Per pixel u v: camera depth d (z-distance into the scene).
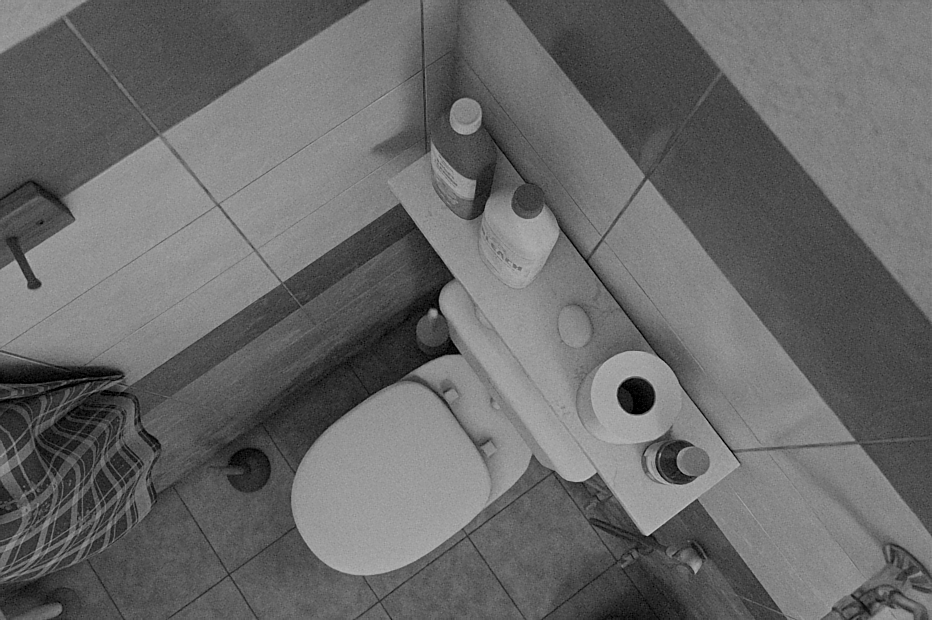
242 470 2.143
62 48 0.579
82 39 0.585
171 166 0.809
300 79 0.820
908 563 0.740
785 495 0.929
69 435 1.060
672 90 0.615
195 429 1.854
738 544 1.230
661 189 0.732
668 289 0.861
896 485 0.686
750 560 1.225
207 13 0.644
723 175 0.626
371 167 1.147
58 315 0.934
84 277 0.894
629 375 0.912
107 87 0.646
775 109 0.524
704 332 0.846
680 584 1.868
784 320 0.681
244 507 2.249
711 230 0.697
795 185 0.553
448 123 0.851
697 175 0.661
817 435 0.760
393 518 1.810
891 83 0.427
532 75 0.830
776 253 0.628
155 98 0.697
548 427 1.323
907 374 0.573
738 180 0.612
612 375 0.912
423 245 1.713
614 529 1.871
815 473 0.817
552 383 1.010
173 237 0.947
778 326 0.697
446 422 1.851
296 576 2.216
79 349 1.055
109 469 1.144
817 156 0.516
